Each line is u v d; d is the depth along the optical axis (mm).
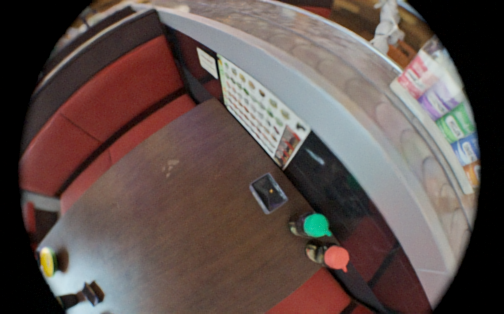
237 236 391
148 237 378
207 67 438
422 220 112
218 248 378
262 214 413
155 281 332
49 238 318
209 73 482
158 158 468
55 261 267
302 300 536
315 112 196
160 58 607
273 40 217
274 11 298
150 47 524
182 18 305
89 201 402
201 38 312
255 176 451
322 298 534
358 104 164
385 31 300
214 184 441
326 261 260
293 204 423
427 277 113
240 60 257
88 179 717
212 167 459
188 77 793
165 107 912
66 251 317
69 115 435
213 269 357
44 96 278
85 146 626
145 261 351
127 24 373
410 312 180
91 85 443
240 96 385
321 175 308
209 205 419
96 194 414
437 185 124
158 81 714
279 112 288
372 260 279
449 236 97
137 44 482
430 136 151
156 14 416
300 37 231
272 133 368
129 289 311
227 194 431
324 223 265
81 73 375
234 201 425
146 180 440
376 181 163
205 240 384
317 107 187
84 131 565
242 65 264
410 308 178
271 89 246
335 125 179
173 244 376
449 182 128
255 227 400
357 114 152
